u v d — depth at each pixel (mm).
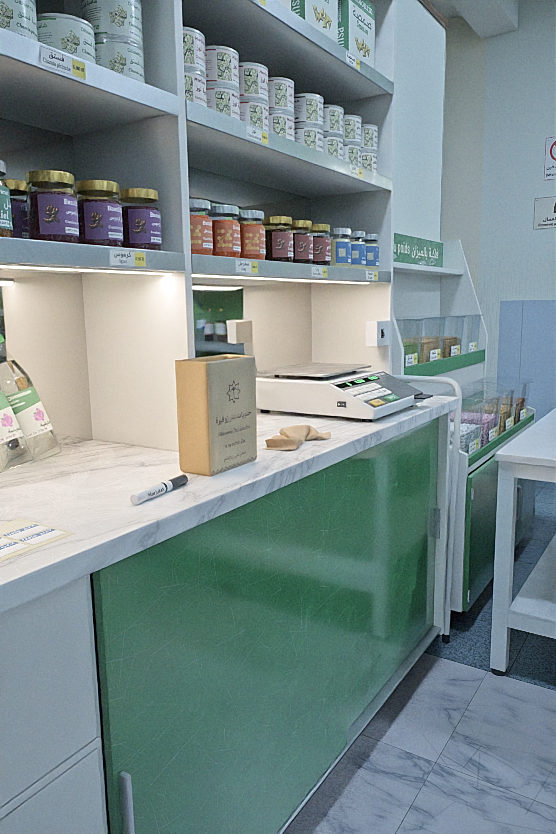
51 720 794
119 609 885
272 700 1251
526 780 1616
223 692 1110
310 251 1655
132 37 1106
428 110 3003
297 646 1319
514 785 1600
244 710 1170
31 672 763
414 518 1905
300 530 1292
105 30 1086
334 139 1735
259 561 1173
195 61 1245
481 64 4186
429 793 1578
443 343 2735
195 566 1018
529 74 4043
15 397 1187
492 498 2479
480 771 1649
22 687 754
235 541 1105
